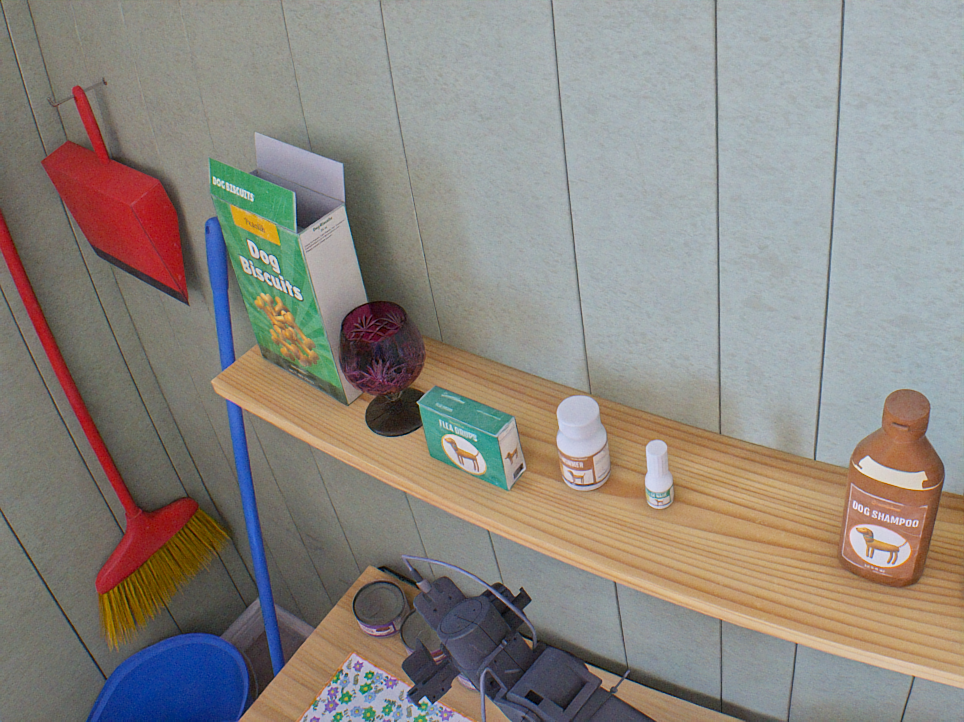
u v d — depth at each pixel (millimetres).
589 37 728
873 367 731
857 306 715
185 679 1395
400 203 904
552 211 815
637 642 1061
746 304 761
